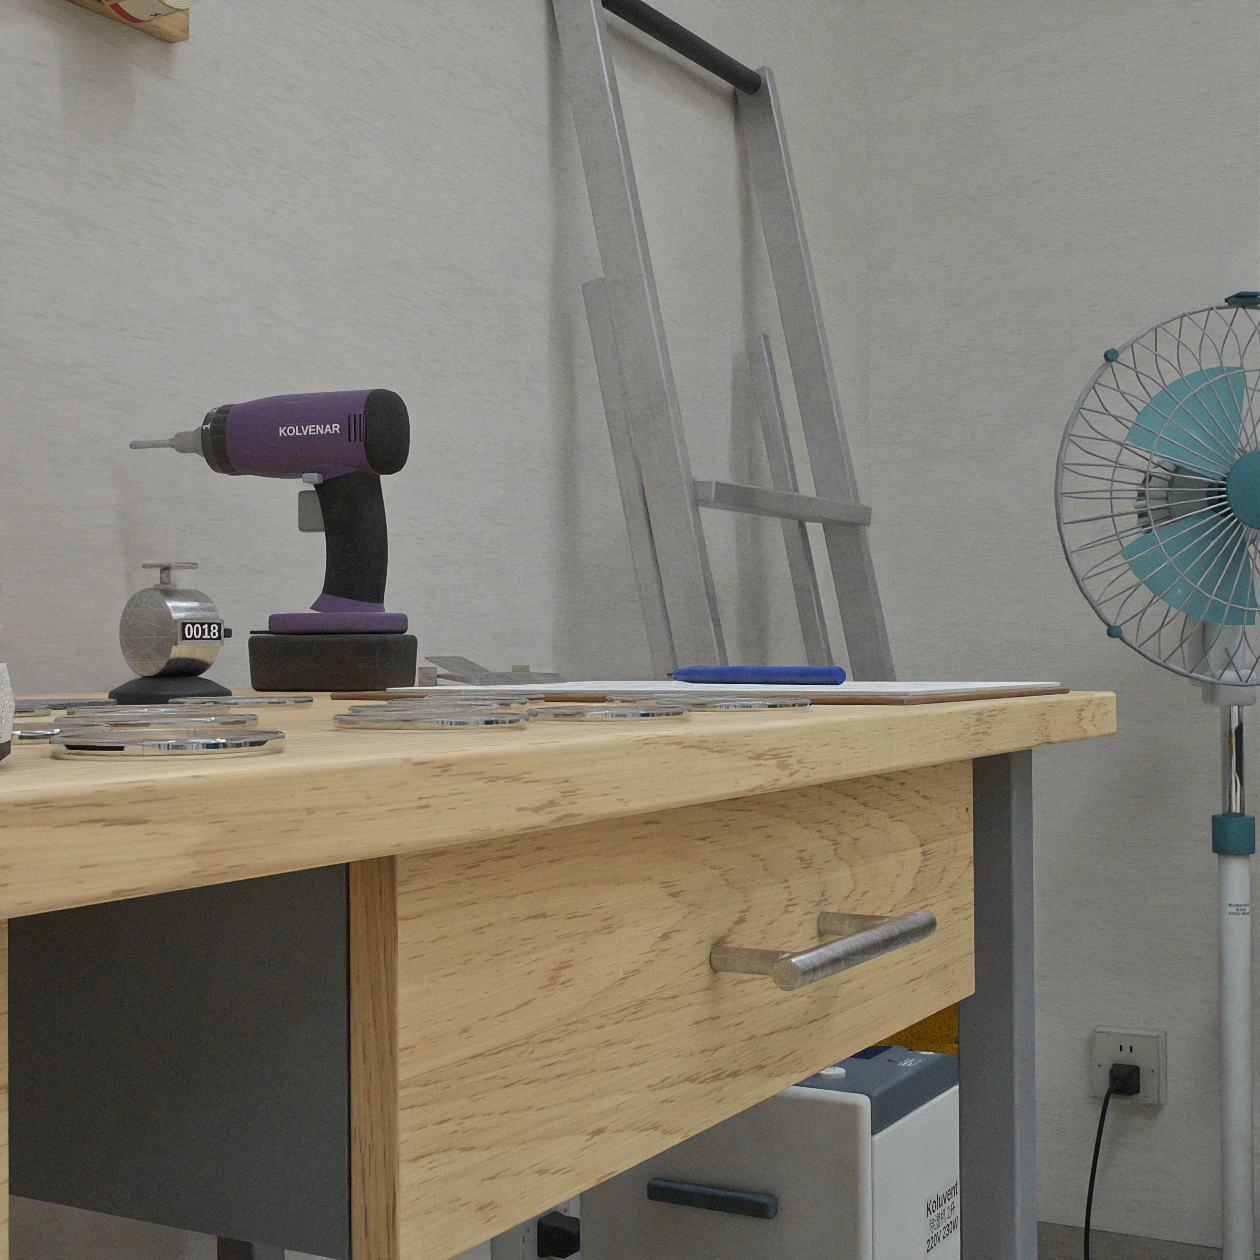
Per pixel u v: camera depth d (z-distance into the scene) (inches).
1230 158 89.54
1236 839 78.08
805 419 82.74
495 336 67.13
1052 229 93.88
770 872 28.70
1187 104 90.58
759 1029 28.28
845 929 30.02
